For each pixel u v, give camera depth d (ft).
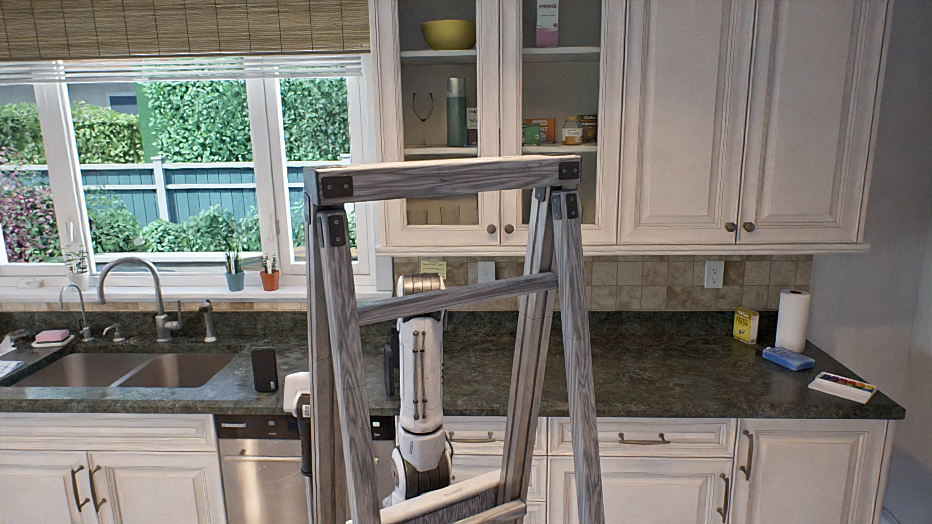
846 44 6.201
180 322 8.159
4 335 8.523
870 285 7.894
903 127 7.433
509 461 4.243
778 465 6.298
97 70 7.741
